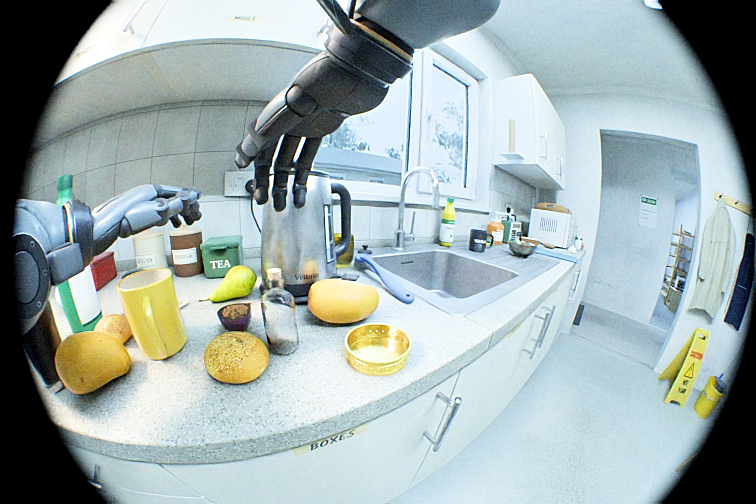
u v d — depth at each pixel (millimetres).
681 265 1601
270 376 183
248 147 149
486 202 1252
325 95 117
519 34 828
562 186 1405
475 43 903
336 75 103
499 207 1340
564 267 710
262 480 145
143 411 77
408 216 906
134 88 166
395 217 869
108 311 167
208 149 441
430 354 245
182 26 116
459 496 484
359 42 81
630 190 1594
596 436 528
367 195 756
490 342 300
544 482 424
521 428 784
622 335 1373
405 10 64
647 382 652
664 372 548
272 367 197
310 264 344
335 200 719
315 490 203
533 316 532
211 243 387
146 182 345
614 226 1898
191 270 394
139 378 106
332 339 264
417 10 64
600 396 791
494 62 1043
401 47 91
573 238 1402
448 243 948
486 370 399
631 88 640
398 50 90
